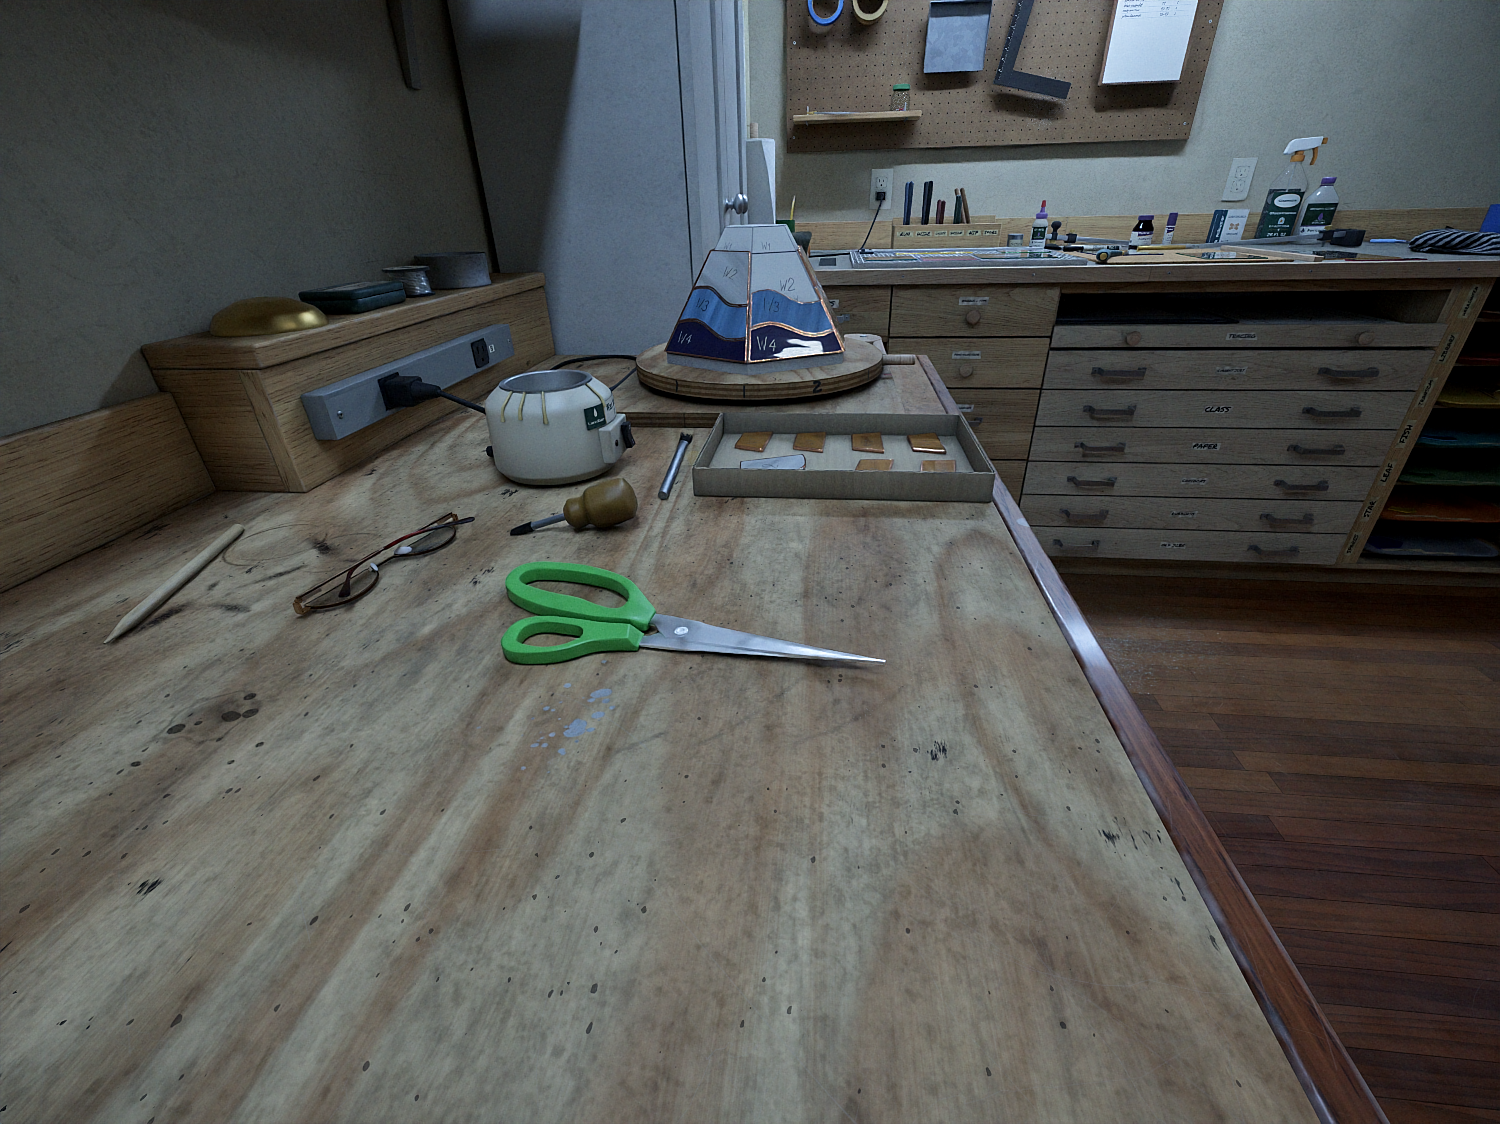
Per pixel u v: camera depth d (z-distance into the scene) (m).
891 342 1.687
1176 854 0.235
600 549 0.455
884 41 1.912
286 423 0.535
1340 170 1.963
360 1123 0.171
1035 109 1.951
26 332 0.438
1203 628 1.763
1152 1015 0.190
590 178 0.955
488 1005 0.196
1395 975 0.978
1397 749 1.369
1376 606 1.836
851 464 0.579
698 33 0.909
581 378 0.580
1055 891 0.224
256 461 0.547
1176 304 1.919
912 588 0.400
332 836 0.251
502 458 0.548
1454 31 1.788
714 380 0.694
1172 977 0.199
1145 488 1.803
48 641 0.371
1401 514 1.842
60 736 0.303
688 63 0.877
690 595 0.399
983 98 1.952
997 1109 0.171
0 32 0.420
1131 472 1.785
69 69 0.458
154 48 0.515
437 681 0.331
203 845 0.248
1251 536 1.837
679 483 0.559
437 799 0.265
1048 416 1.736
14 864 0.243
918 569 0.420
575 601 0.375
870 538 0.460
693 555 0.444
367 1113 0.173
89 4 0.469
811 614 0.377
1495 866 1.130
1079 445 1.763
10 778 0.280
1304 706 1.489
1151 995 0.194
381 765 0.282
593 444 0.549
